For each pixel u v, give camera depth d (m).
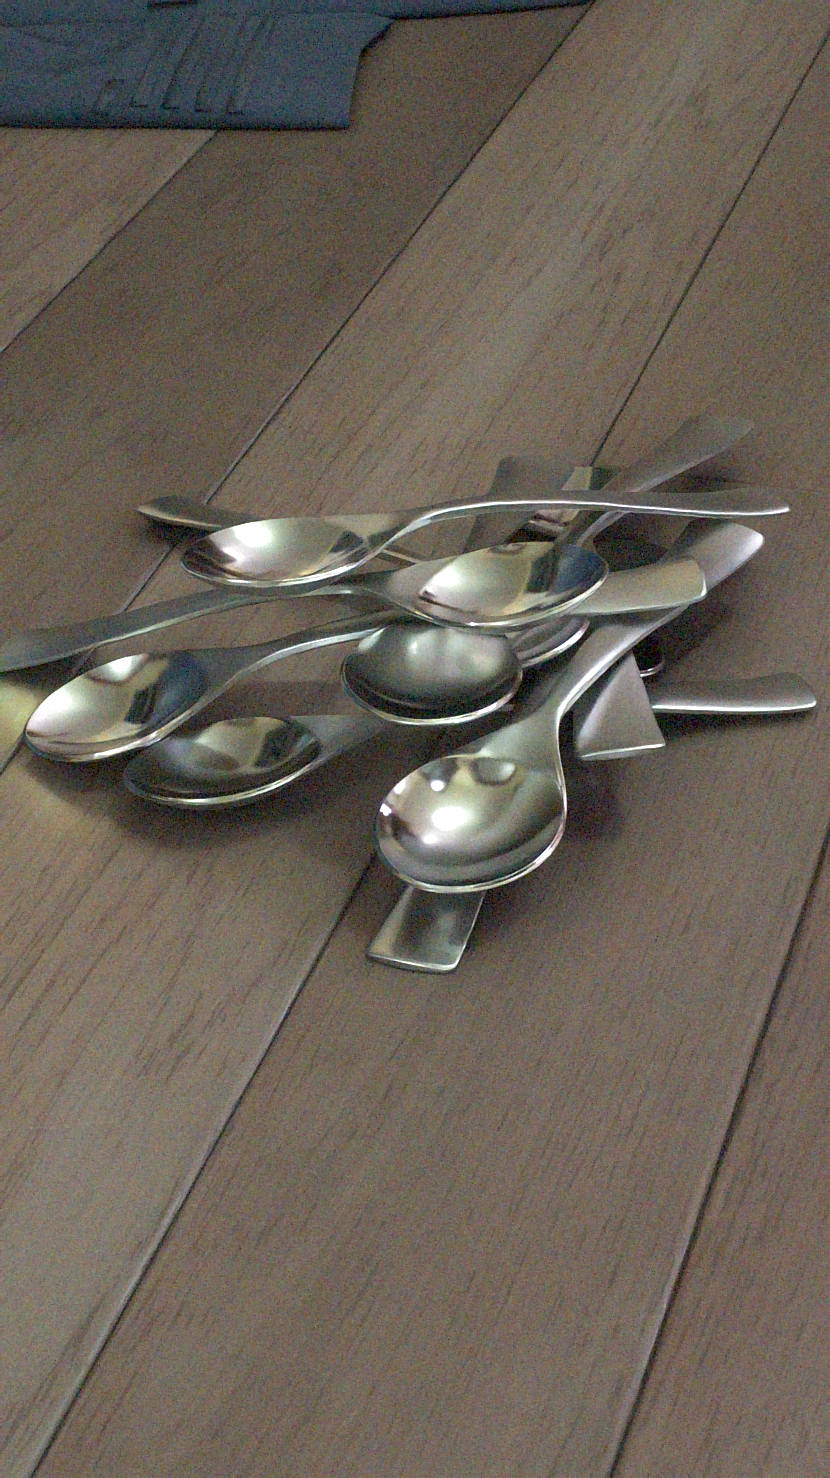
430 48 1.268
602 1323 0.608
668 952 0.715
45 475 0.943
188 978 0.715
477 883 0.715
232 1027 0.698
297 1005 0.704
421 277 1.061
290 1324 0.612
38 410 0.983
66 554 0.898
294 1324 0.612
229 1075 0.683
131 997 0.709
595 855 0.751
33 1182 0.654
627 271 1.058
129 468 0.944
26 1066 0.688
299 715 0.814
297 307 1.044
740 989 0.702
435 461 0.939
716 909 0.729
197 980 0.714
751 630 0.842
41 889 0.749
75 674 0.840
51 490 0.934
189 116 1.196
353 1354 0.604
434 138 1.177
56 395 0.992
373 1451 0.581
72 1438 0.587
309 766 0.765
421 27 1.292
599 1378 0.595
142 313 1.045
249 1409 0.592
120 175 1.158
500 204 1.116
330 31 1.264
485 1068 0.681
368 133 1.185
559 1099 0.670
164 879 0.750
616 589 0.797
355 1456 0.580
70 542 0.904
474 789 0.748
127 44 1.273
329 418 0.968
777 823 0.760
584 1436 0.582
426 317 1.032
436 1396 0.593
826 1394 0.588
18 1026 0.701
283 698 0.822
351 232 1.099
